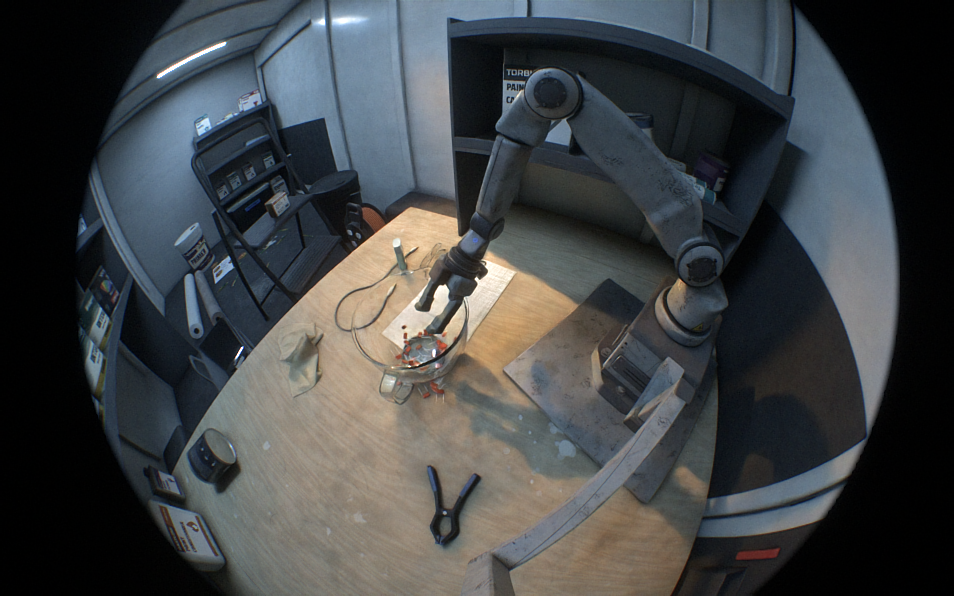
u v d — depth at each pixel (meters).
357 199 1.321
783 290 0.323
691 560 0.168
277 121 1.580
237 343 0.809
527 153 0.323
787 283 0.310
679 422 0.414
